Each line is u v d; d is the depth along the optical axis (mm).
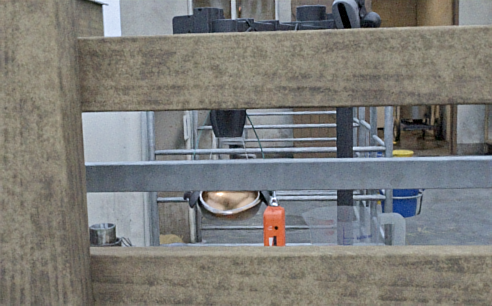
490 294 758
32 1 677
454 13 8032
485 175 841
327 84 740
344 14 1627
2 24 682
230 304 784
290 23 1534
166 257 782
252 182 865
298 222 4807
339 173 855
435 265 758
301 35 734
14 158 701
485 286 757
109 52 754
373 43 730
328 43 733
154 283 788
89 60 757
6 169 704
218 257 777
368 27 1552
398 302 768
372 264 764
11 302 724
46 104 690
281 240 923
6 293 723
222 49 743
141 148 3037
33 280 719
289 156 8394
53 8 679
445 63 727
